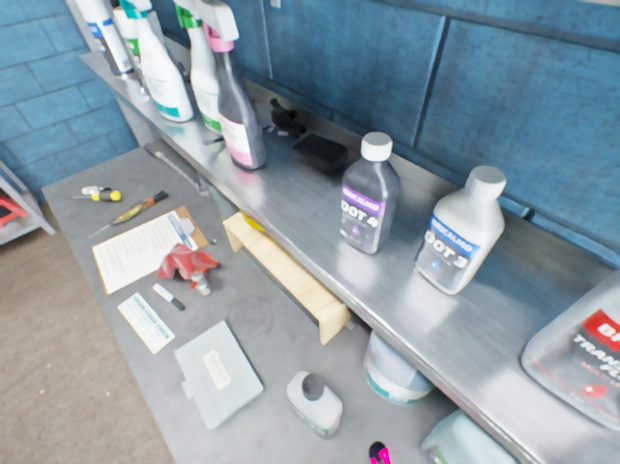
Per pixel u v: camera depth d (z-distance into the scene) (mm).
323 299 720
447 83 438
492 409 331
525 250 467
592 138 349
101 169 1313
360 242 463
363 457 631
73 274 2036
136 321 843
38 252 2171
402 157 571
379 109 552
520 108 387
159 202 1162
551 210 423
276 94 753
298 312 847
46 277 2027
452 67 422
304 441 652
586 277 429
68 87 2242
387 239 479
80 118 2389
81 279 2007
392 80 502
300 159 619
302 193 570
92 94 2358
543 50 341
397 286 434
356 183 394
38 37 2001
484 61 389
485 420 336
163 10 985
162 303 880
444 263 392
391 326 396
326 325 711
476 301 415
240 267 953
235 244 969
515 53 361
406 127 529
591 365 281
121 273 948
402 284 436
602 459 300
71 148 2456
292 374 741
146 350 792
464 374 355
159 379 744
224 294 892
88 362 1652
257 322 832
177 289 909
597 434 313
